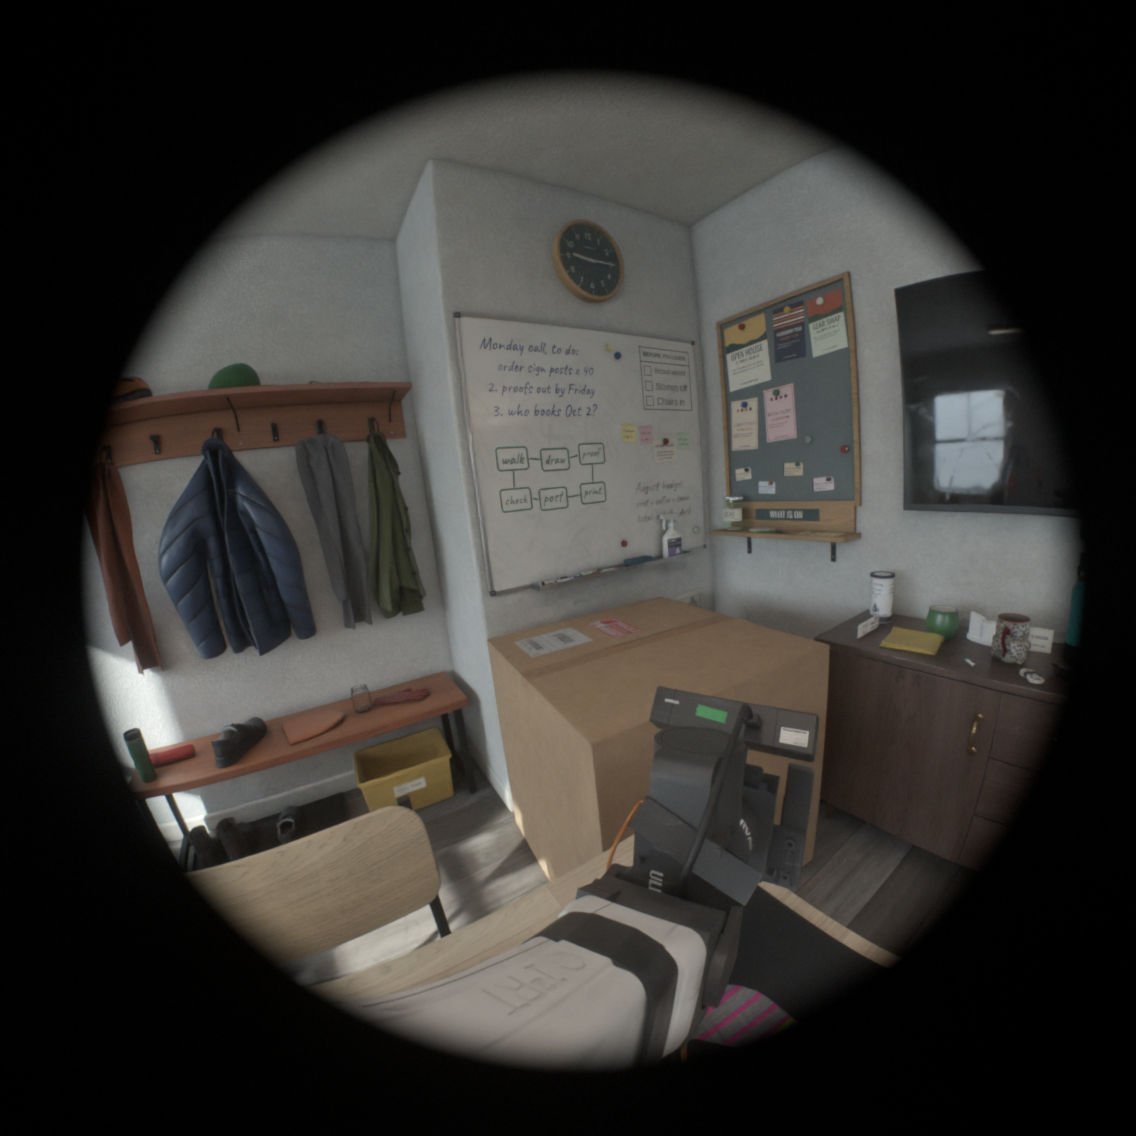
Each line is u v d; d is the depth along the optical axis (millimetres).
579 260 1594
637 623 1527
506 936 481
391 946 1135
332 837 591
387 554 1743
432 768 1767
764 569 1953
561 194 1544
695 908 200
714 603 2246
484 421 1487
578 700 1017
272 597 1605
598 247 1631
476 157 1309
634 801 909
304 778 1805
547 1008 99
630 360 1784
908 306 1186
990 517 1187
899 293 1197
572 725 914
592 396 1705
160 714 1477
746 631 1347
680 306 1917
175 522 1326
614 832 895
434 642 2070
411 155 1238
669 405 1923
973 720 983
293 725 1594
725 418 1956
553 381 1609
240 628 1566
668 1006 136
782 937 436
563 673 1174
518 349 1521
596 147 1322
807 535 1610
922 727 1101
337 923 582
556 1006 102
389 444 1866
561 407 1639
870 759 1246
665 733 285
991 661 1022
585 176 1484
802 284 1536
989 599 1224
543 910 516
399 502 1774
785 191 1480
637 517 1894
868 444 1472
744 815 310
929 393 1201
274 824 1663
